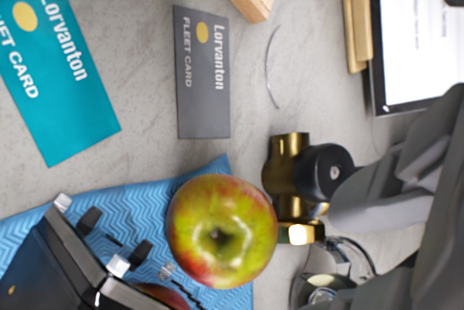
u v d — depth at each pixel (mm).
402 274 100
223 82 331
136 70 279
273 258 394
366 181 158
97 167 266
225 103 334
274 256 395
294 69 390
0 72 224
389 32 431
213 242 267
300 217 355
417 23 420
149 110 289
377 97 455
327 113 433
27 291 206
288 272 412
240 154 353
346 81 450
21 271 220
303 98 404
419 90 439
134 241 287
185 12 301
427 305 67
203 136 322
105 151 269
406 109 450
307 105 409
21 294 208
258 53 356
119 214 277
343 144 458
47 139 243
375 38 437
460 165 61
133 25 275
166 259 308
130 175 283
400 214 146
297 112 399
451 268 58
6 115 229
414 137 132
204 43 315
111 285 174
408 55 432
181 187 280
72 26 248
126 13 271
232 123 343
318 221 354
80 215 259
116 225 277
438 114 122
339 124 449
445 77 428
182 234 265
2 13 223
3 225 230
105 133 267
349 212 164
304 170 323
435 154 121
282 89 382
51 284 195
